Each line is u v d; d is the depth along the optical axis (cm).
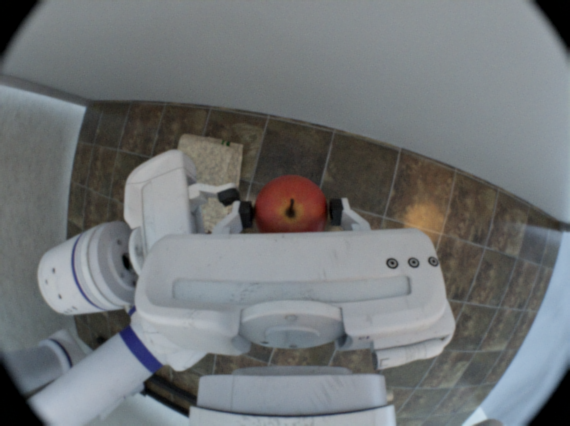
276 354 60.5
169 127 61.4
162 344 17.9
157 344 18.1
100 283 18.1
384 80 25.4
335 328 12.2
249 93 44.1
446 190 51.1
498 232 48.8
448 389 52.6
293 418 5.7
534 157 22.9
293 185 19.7
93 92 54.7
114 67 34.4
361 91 30.9
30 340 47.3
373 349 11.4
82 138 68.5
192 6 17.0
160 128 61.9
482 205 49.4
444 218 51.6
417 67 19.8
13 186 44.0
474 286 50.7
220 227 17.9
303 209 19.3
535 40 6.3
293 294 13.1
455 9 9.5
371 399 6.9
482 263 50.1
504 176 38.9
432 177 51.6
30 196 53.9
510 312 48.2
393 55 19.5
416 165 52.1
